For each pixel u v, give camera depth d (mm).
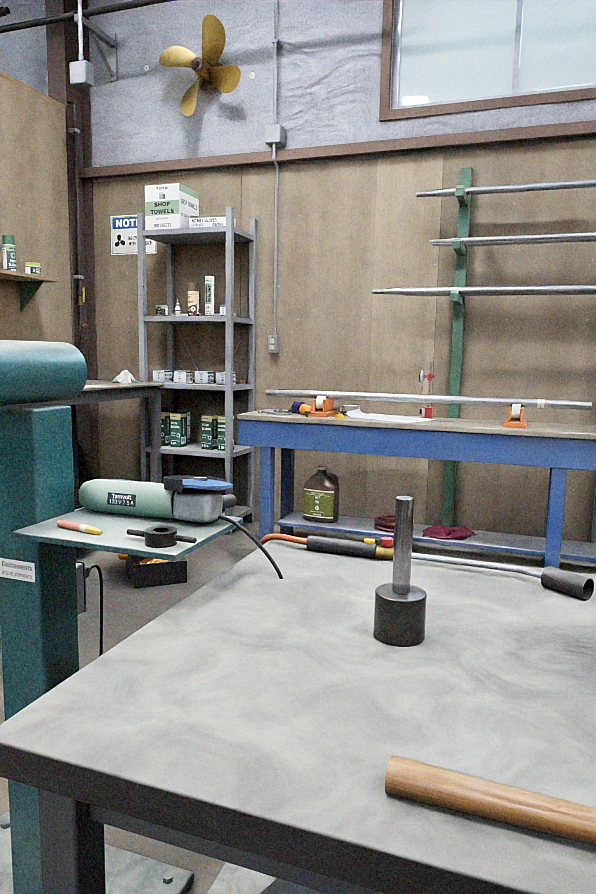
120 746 643
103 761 619
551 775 611
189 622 940
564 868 500
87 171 4243
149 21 4016
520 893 480
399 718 702
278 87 3795
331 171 3746
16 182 3690
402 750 645
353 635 908
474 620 968
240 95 3885
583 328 3401
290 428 3214
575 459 2781
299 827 539
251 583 1105
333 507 3348
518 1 3365
